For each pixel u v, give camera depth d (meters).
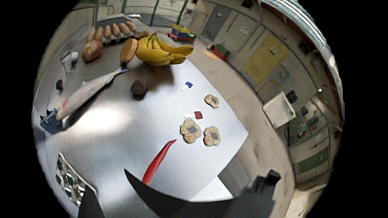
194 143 0.197
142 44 0.225
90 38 0.175
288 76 1.728
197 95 0.274
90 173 0.086
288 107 1.657
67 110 0.085
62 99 0.097
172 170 0.154
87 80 0.160
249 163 1.254
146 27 0.493
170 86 0.254
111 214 0.060
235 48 2.808
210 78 2.004
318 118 1.156
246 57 2.662
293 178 1.609
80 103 0.116
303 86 1.353
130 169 0.127
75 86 0.134
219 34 2.965
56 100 0.081
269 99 2.566
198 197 0.192
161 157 0.147
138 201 0.101
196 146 0.195
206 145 0.204
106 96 0.170
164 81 0.255
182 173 0.157
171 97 0.236
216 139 0.215
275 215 0.657
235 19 2.129
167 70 0.285
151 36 0.245
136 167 0.133
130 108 0.182
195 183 0.153
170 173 0.150
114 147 0.133
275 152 1.710
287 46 1.289
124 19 0.383
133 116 0.177
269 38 1.668
